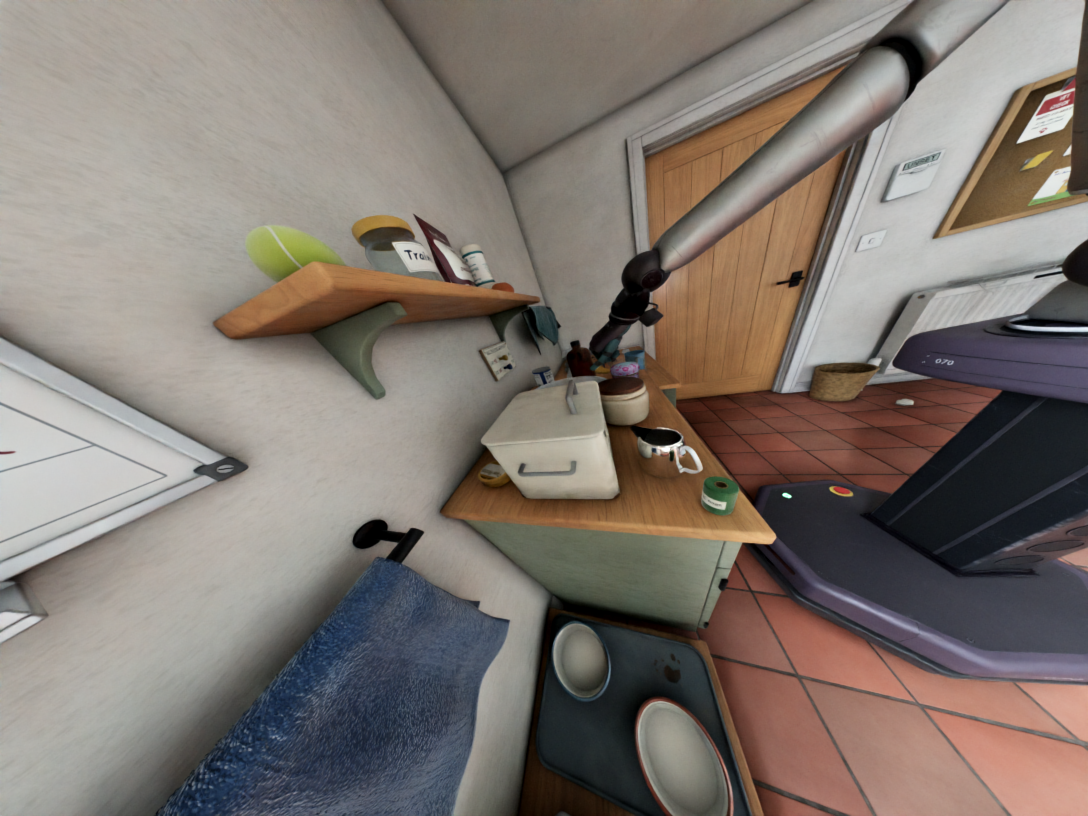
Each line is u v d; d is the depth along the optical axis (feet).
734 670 1.902
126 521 0.476
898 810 1.305
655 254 1.080
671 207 3.965
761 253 4.124
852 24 2.543
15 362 0.413
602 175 3.745
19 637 0.398
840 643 1.894
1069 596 1.443
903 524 1.872
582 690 1.765
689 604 1.585
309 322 0.723
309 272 0.485
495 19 1.987
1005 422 1.269
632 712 1.632
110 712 0.451
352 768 0.523
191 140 0.695
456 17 1.910
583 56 2.466
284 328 0.714
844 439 3.798
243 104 0.829
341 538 0.852
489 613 1.522
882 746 1.477
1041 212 3.101
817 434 4.045
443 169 2.093
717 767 1.344
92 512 0.455
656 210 4.027
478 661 0.999
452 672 0.870
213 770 0.409
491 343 2.321
